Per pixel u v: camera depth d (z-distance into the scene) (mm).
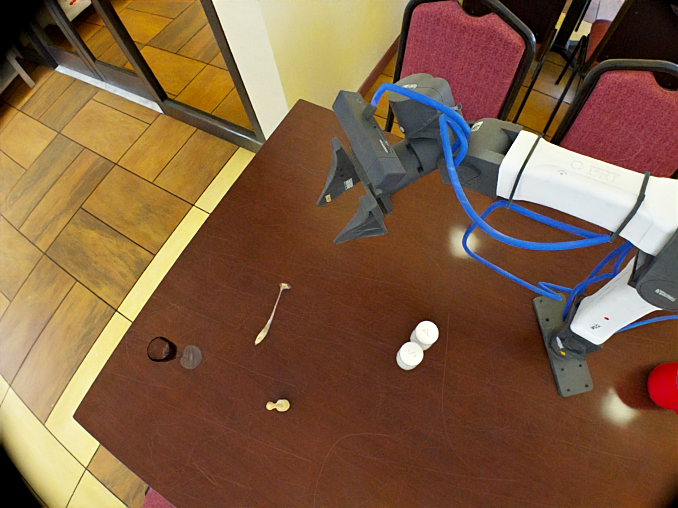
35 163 1900
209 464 624
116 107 2029
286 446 634
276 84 1251
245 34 1095
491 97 1011
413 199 825
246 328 723
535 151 368
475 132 405
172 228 1677
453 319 714
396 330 710
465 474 604
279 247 791
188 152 1854
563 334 579
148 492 854
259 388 676
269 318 729
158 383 684
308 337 711
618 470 586
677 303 336
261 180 863
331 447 631
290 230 806
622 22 1109
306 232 803
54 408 1359
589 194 335
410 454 622
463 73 1001
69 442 1305
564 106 1888
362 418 649
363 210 430
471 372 673
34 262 1639
